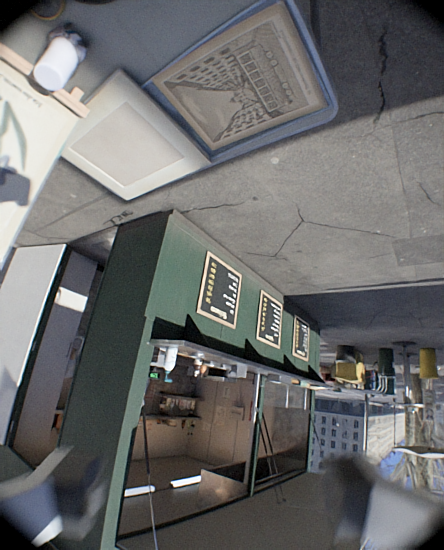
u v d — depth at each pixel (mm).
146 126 538
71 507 66
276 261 2700
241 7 338
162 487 3193
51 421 2703
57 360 2847
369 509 68
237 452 4419
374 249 2245
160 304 1915
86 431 1741
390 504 64
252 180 1716
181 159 610
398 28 842
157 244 2063
